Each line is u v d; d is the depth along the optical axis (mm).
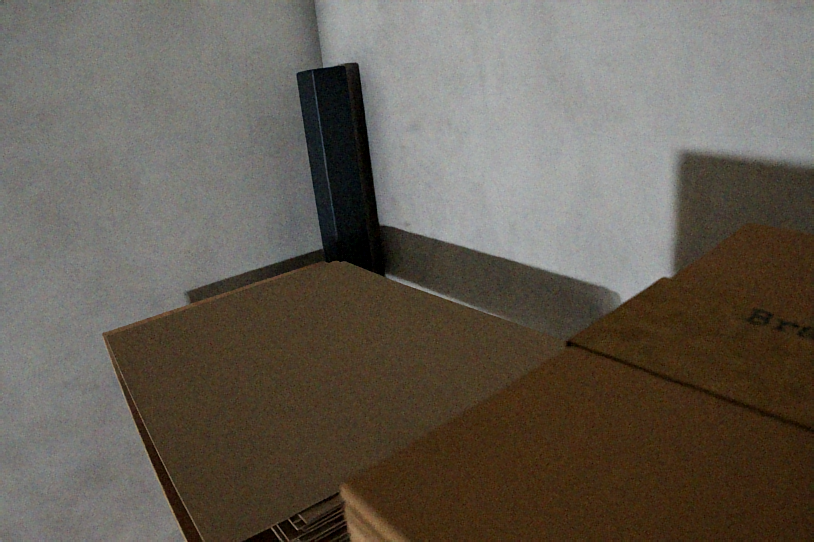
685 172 310
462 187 488
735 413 93
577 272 406
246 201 611
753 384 99
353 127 611
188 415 289
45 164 479
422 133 513
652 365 112
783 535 65
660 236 337
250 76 581
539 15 362
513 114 413
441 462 94
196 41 538
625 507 77
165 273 574
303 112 568
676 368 110
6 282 477
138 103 519
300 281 471
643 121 323
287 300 433
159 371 341
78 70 477
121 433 577
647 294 145
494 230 470
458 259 523
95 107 495
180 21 523
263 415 283
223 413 288
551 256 424
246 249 624
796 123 245
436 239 543
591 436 95
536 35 371
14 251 477
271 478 234
